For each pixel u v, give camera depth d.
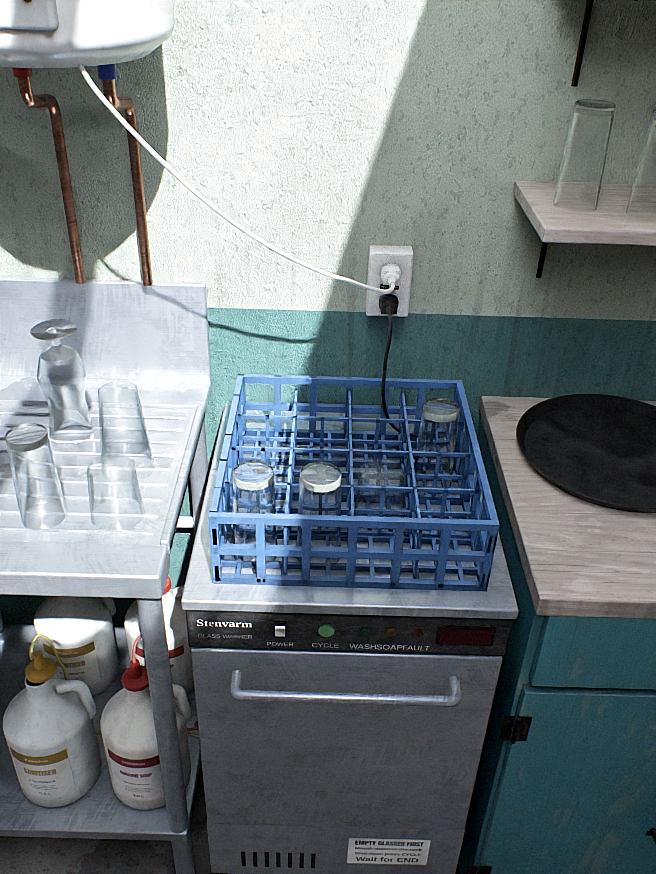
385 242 1.419
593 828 1.441
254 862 1.526
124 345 1.521
